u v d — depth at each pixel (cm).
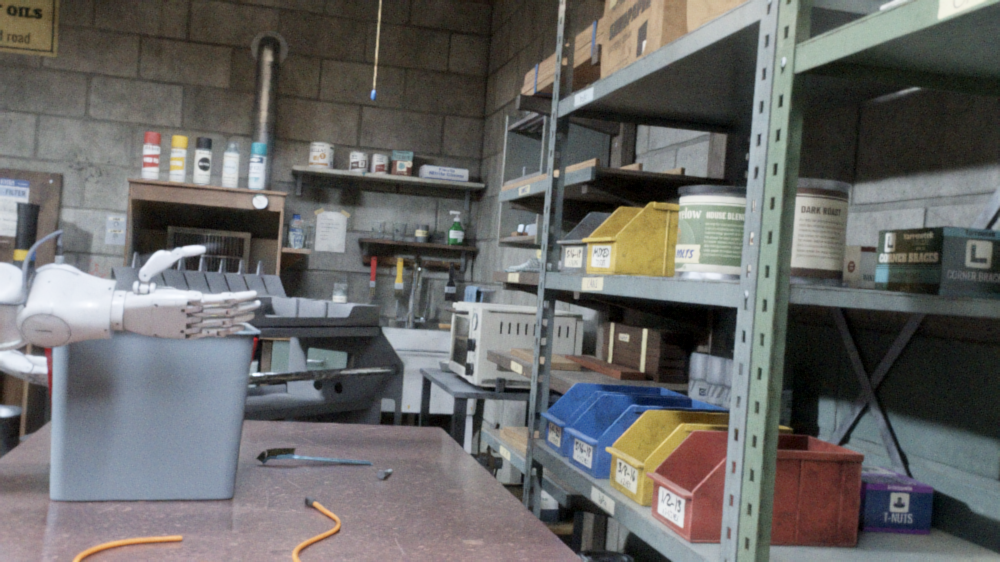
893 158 168.5
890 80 116.2
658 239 166.2
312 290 479.4
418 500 164.1
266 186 461.3
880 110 173.1
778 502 131.4
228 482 154.9
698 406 183.0
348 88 481.0
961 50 106.2
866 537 140.2
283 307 309.9
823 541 132.7
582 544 294.1
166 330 139.5
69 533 131.3
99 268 458.1
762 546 114.3
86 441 147.0
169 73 462.9
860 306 117.6
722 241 145.2
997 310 121.6
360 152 466.8
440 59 490.5
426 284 491.5
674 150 259.6
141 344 147.8
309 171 459.3
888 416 164.9
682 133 255.4
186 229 446.0
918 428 157.4
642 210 165.4
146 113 461.0
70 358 144.9
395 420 299.5
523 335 300.4
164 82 463.0
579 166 219.8
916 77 116.9
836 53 101.9
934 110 159.2
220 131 468.6
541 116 314.7
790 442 146.4
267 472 177.2
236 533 136.7
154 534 133.5
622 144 285.8
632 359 244.3
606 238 165.7
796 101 114.0
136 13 459.2
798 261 125.9
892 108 169.9
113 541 129.1
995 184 144.8
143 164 415.4
